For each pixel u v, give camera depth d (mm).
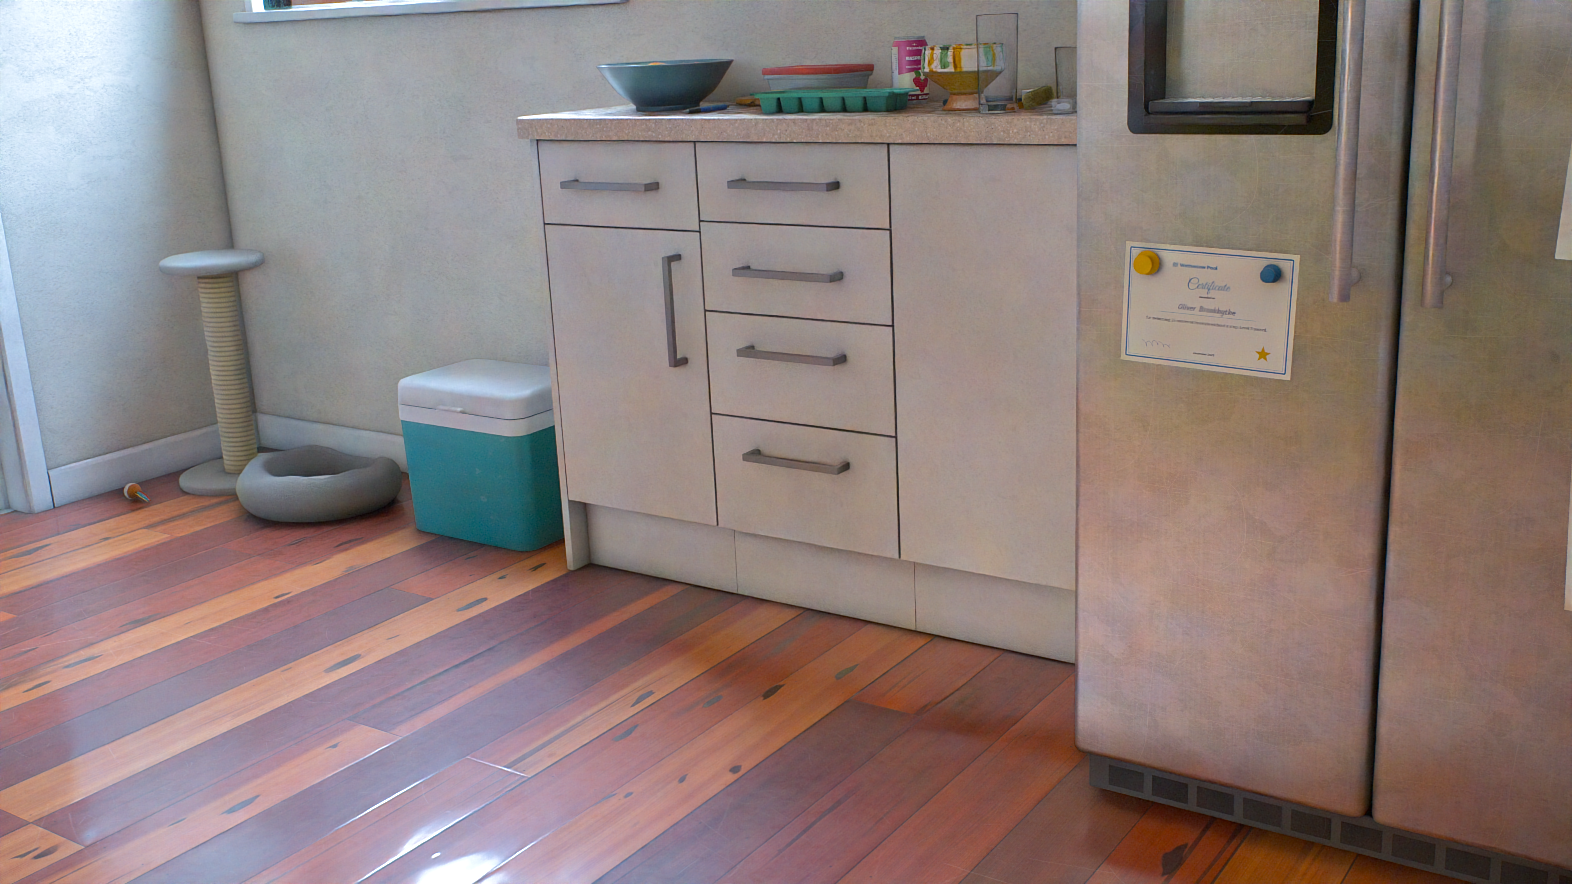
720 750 2313
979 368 2463
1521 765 1763
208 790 2264
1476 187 1642
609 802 2175
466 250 3558
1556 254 1614
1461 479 1723
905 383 2548
